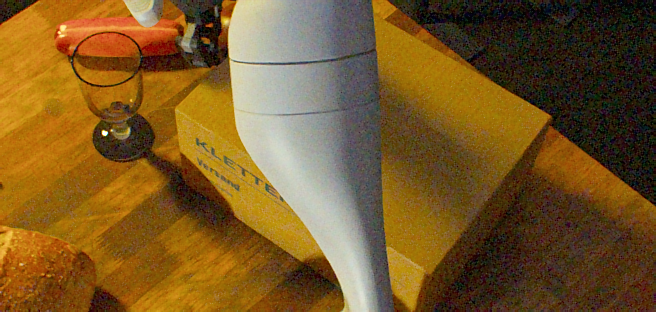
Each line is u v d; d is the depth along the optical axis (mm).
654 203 2150
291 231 1066
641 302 1098
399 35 1094
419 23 2357
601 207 1158
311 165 642
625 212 1156
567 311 1089
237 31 643
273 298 1082
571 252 1126
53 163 1156
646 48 2367
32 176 1146
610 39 2376
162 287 1083
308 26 622
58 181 1144
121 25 1222
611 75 2322
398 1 2392
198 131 1036
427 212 983
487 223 1055
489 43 2354
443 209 985
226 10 1201
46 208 1126
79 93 1208
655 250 1132
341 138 641
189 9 1089
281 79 630
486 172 1009
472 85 1064
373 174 664
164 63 1236
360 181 654
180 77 1226
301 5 622
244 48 639
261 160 659
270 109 637
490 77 2303
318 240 685
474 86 1063
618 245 1133
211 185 1110
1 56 1231
